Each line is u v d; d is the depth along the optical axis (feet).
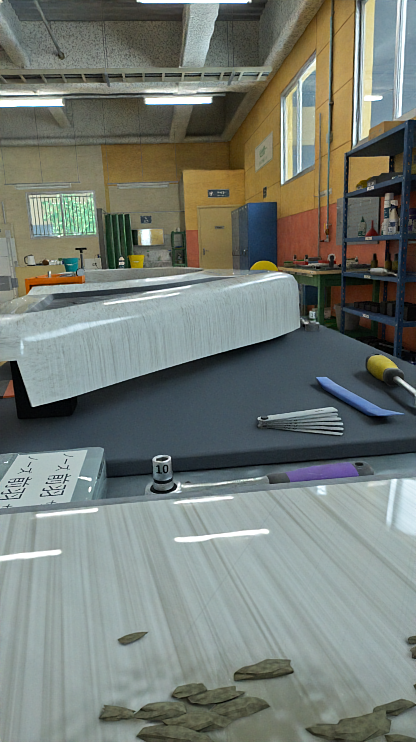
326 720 0.322
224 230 36.985
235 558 0.501
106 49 24.634
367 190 12.609
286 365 2.797
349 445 1.680
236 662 0.372
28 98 27.877
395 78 13.818
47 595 0.459
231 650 0.384
